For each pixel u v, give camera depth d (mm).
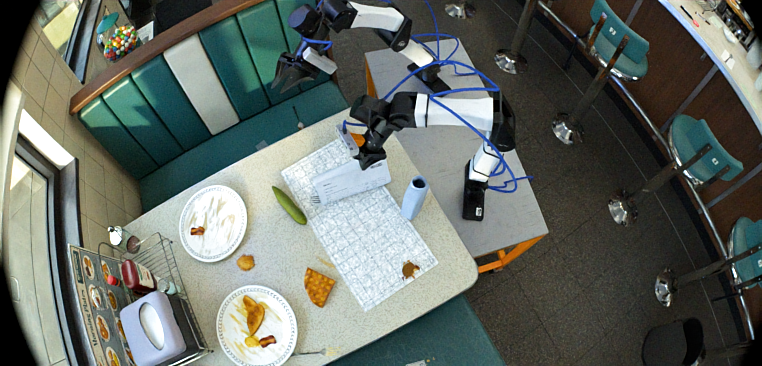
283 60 874
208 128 1483
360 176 1069
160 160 1440
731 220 1457
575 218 1882
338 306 980
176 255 1023
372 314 972
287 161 1164
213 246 1030
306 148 1184
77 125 1024
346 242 1053
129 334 720
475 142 1297
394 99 865
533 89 2253
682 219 1869
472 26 2494
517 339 1619
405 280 1009
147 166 1414
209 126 1473
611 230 1849
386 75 1421
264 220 1080
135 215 1364
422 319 1241
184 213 1061
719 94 1295
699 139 1013
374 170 1082
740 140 1242
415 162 1260
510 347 1603
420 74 1401
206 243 1033
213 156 1502
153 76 1101
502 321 1660
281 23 1282
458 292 998
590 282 1728
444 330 1222
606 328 1614
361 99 870
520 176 1243
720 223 1564
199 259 998
